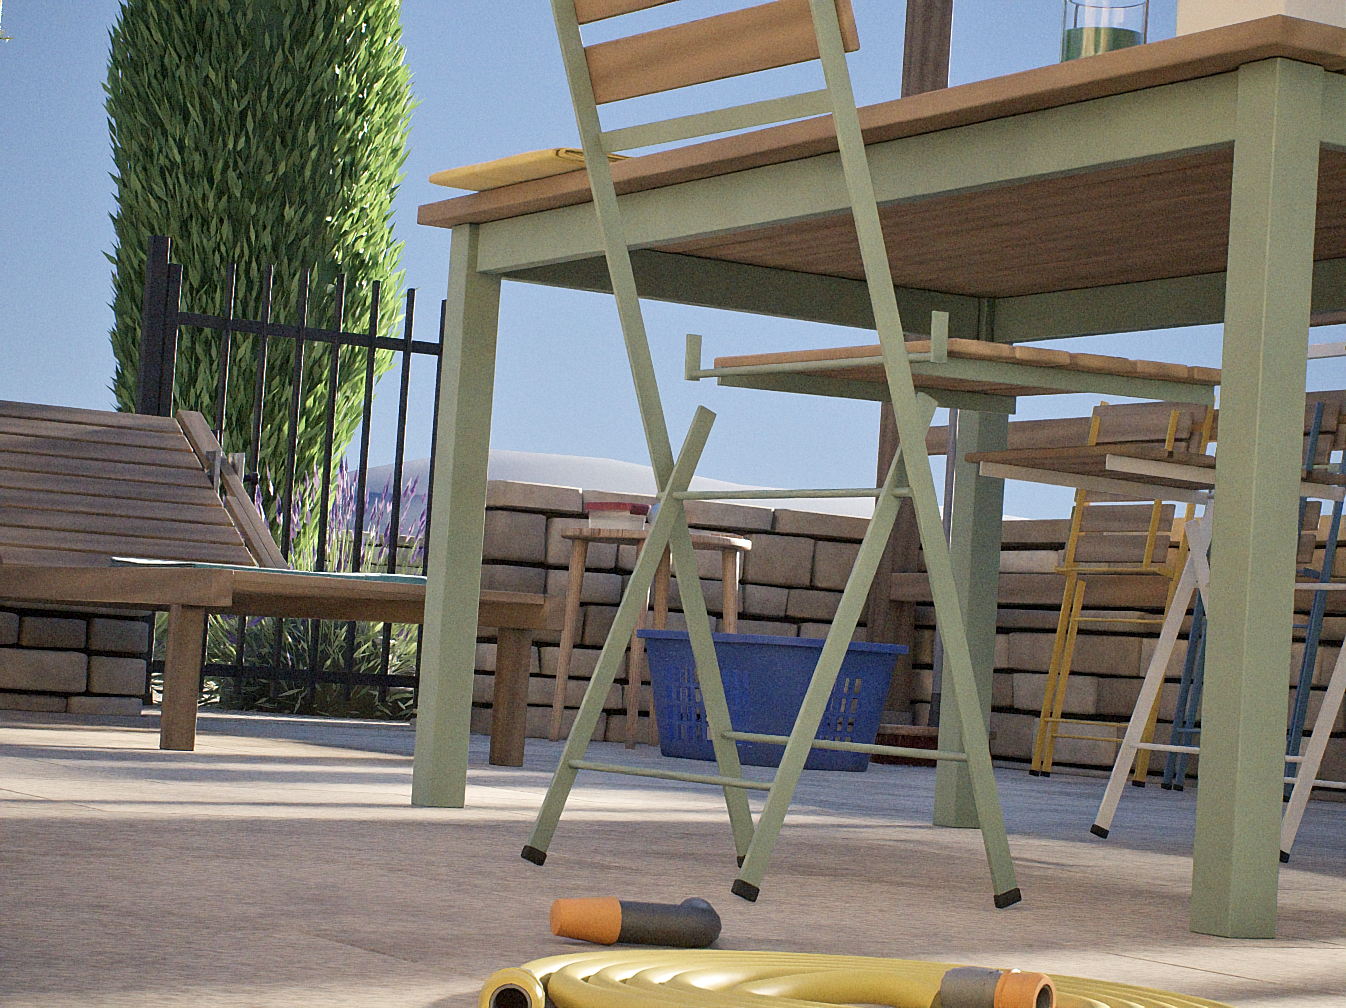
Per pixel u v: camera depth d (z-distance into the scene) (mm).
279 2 14345
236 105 14284
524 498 7536
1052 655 7101
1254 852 2506
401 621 5807
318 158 14495
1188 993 1991
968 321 4199
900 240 3738
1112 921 2595
